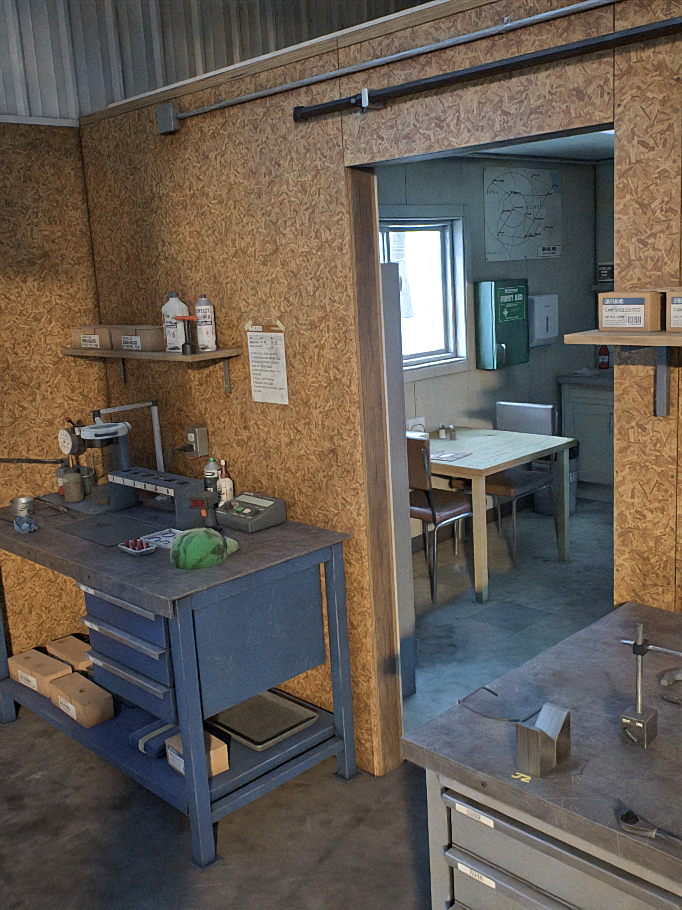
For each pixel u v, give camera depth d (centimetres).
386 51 262.2
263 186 310.4
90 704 332.2
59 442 383.8
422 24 251.6
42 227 380.4
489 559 550.8
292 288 309.3
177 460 379.7
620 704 184.1
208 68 431.6
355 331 293.4
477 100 243.3
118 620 289.3
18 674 372.4
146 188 360.0
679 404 218.4
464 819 172.4
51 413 391.8
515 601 481.9
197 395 360.7
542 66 227.9
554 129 228.7
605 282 663.2
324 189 289.9
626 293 201.4
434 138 255.7
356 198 287.5
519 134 236.1
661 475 225.0
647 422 225.1
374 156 272.6
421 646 433.0
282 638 302.4
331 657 317.8
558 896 159.2
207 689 282.3
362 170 288.0
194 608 269.4
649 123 211.1
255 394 333.7
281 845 290.2
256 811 309.4
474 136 246.1
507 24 230.5
